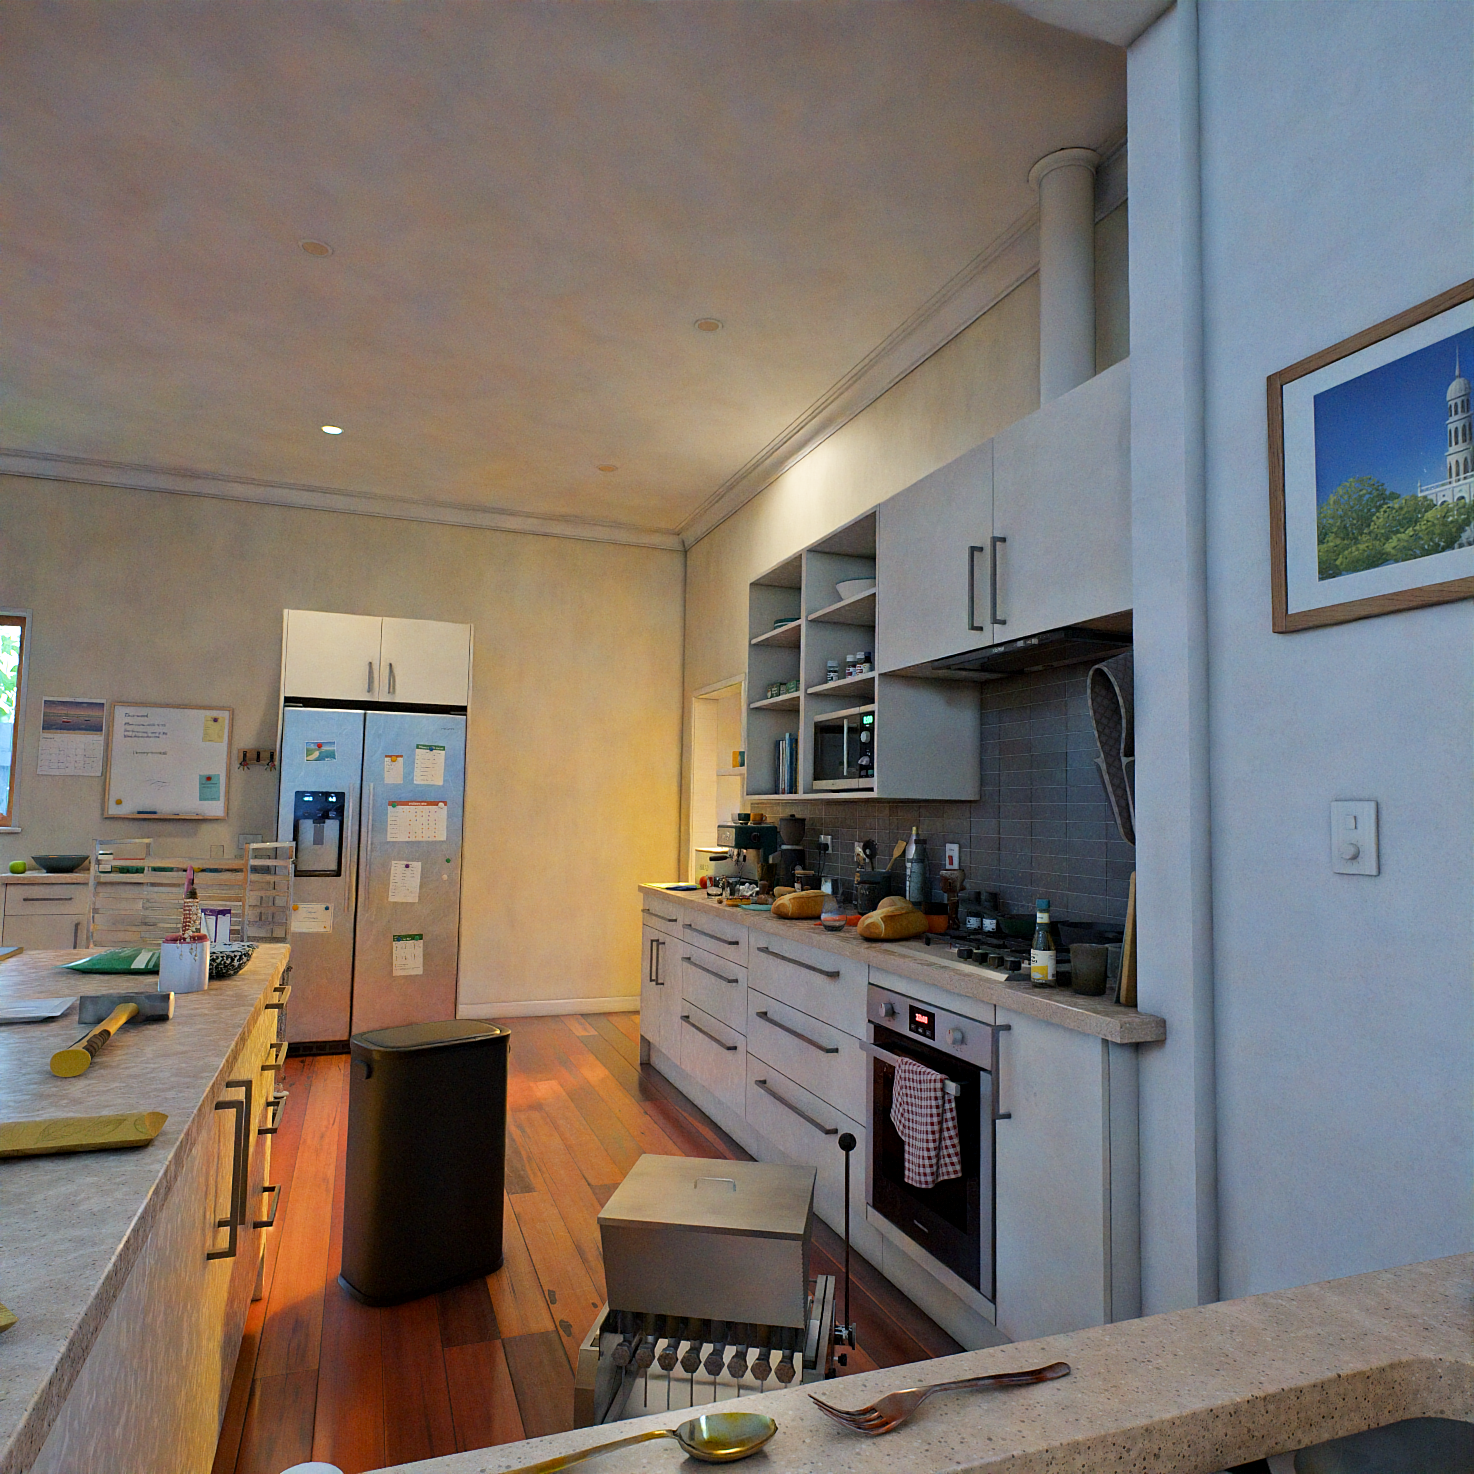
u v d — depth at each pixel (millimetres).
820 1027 3072
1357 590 1584
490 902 6077
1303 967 1662
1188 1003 1825
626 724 6444
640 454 5153
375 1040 2665
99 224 3188
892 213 3053
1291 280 1741
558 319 3751
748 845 4621
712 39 2379
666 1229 1925
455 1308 2526
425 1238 2596
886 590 3199
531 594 6282
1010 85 2511
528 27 2353
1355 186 1633
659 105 2605
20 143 2802
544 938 6177
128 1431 991
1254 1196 1733
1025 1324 2090
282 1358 2283
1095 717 2062
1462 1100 1415
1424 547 1485
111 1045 1513
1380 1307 764
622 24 2339
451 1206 2649
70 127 2731
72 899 5016
